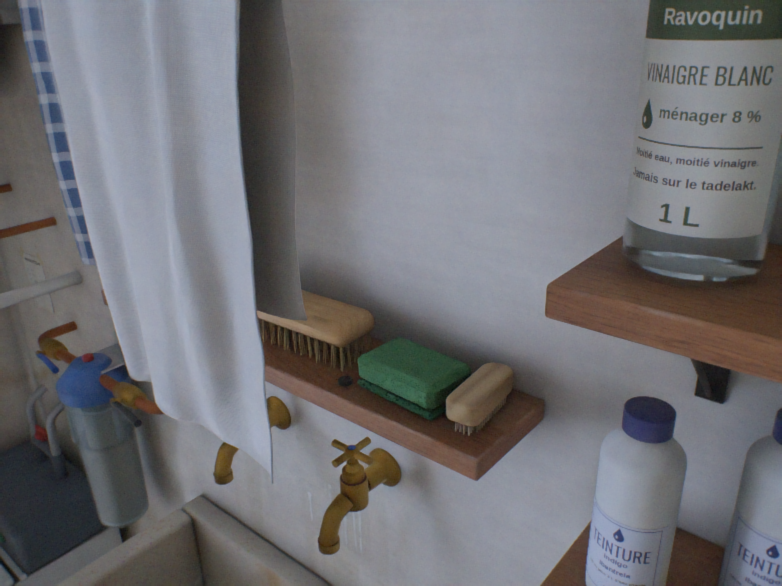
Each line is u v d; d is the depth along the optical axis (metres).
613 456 0.465
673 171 0.379
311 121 0.726
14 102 1.193
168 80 0.395
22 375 1.602
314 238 0.785
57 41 0.473
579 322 0.406
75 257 1.238
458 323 0.683
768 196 0.377
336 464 0.753
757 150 0.361
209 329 0.461
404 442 0.611
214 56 0.370
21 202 1.320
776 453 0.450
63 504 1.403
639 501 0.459
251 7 0.378
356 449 0.772
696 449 0.557
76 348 1.381
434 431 0.597
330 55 0.678
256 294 0.455
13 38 1.116
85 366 1.140
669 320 0.369
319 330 0.691
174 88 0.396
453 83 0.595
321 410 0.888
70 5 0.453
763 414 0.512
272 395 0.954
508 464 0.701
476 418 0.575
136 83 0.433
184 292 0.453
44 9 0.470
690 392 0.545
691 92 0.359
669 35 0.361
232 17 0.347
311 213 0.774
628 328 0.386
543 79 0.540
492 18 0.551
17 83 1.160
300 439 0.944
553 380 0.629
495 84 0.569
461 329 0.683
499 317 0.646
